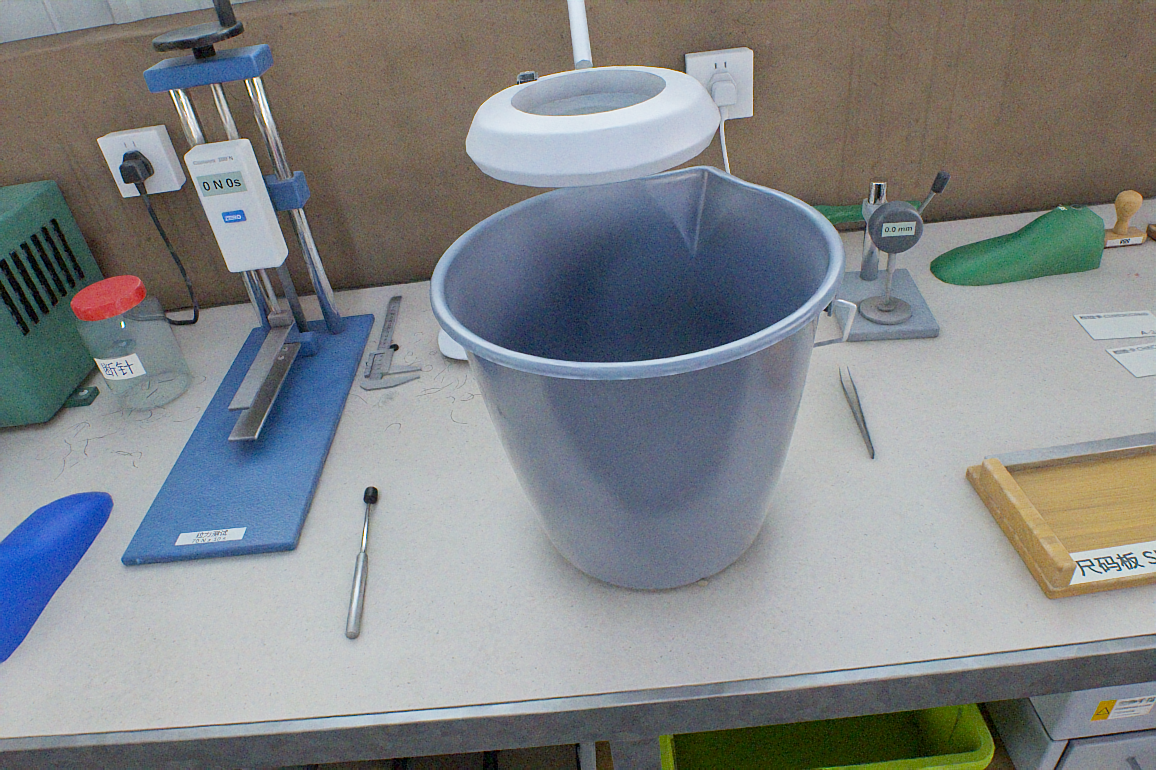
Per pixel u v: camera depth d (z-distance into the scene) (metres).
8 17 1.100
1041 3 1.001
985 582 0.637
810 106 1.074
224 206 0.894
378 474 0.839
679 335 0.772
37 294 0.972
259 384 0.895
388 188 1.127
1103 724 0.936
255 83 0.877
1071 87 1.065
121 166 1.032
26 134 1.063
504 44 1.017
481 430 0.881
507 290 0.697
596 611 0.661
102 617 0.716
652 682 0.600
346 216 1.150
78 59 1.009
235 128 0.912
